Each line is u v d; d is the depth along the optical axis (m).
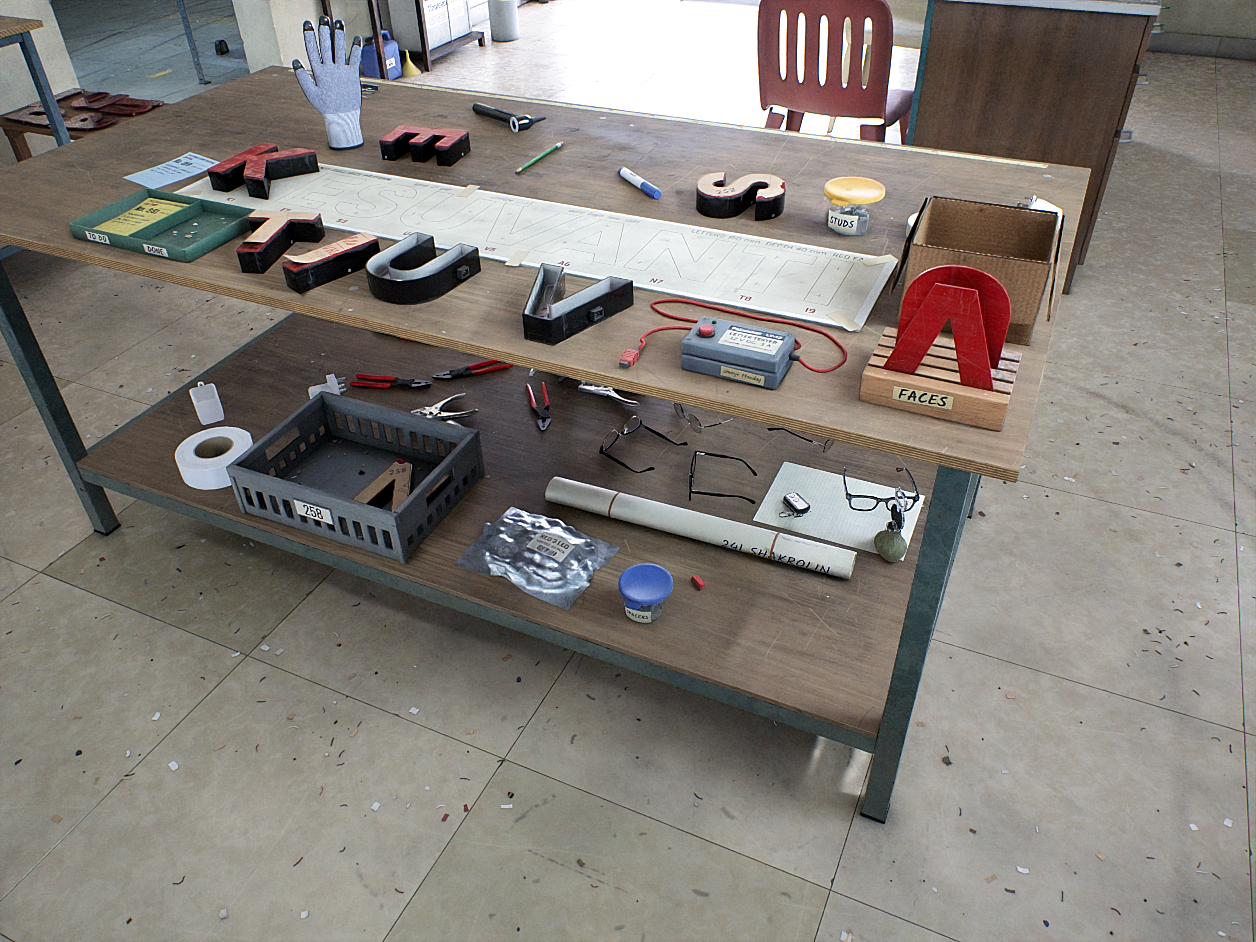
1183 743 1.736
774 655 1.642
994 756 1.723
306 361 2.443
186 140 2.021
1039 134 2.855
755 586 1.774
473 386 2.334
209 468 2.006
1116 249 3.338
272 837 1.626
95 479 2.126
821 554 1.779
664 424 2.191
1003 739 1.751
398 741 1.775
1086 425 2.517
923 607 1.319
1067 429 2.505
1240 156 4.007
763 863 1.572
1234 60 5.103
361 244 1.499
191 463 2.020
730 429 2.170
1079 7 2.621
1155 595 2.028
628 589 1.673
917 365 1.161
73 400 2.713
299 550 1.931
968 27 2.776
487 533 1.891
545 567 1.776
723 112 4.597
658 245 1.554
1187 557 2.117
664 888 1.540
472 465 1.996
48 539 2.243
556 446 2.132
